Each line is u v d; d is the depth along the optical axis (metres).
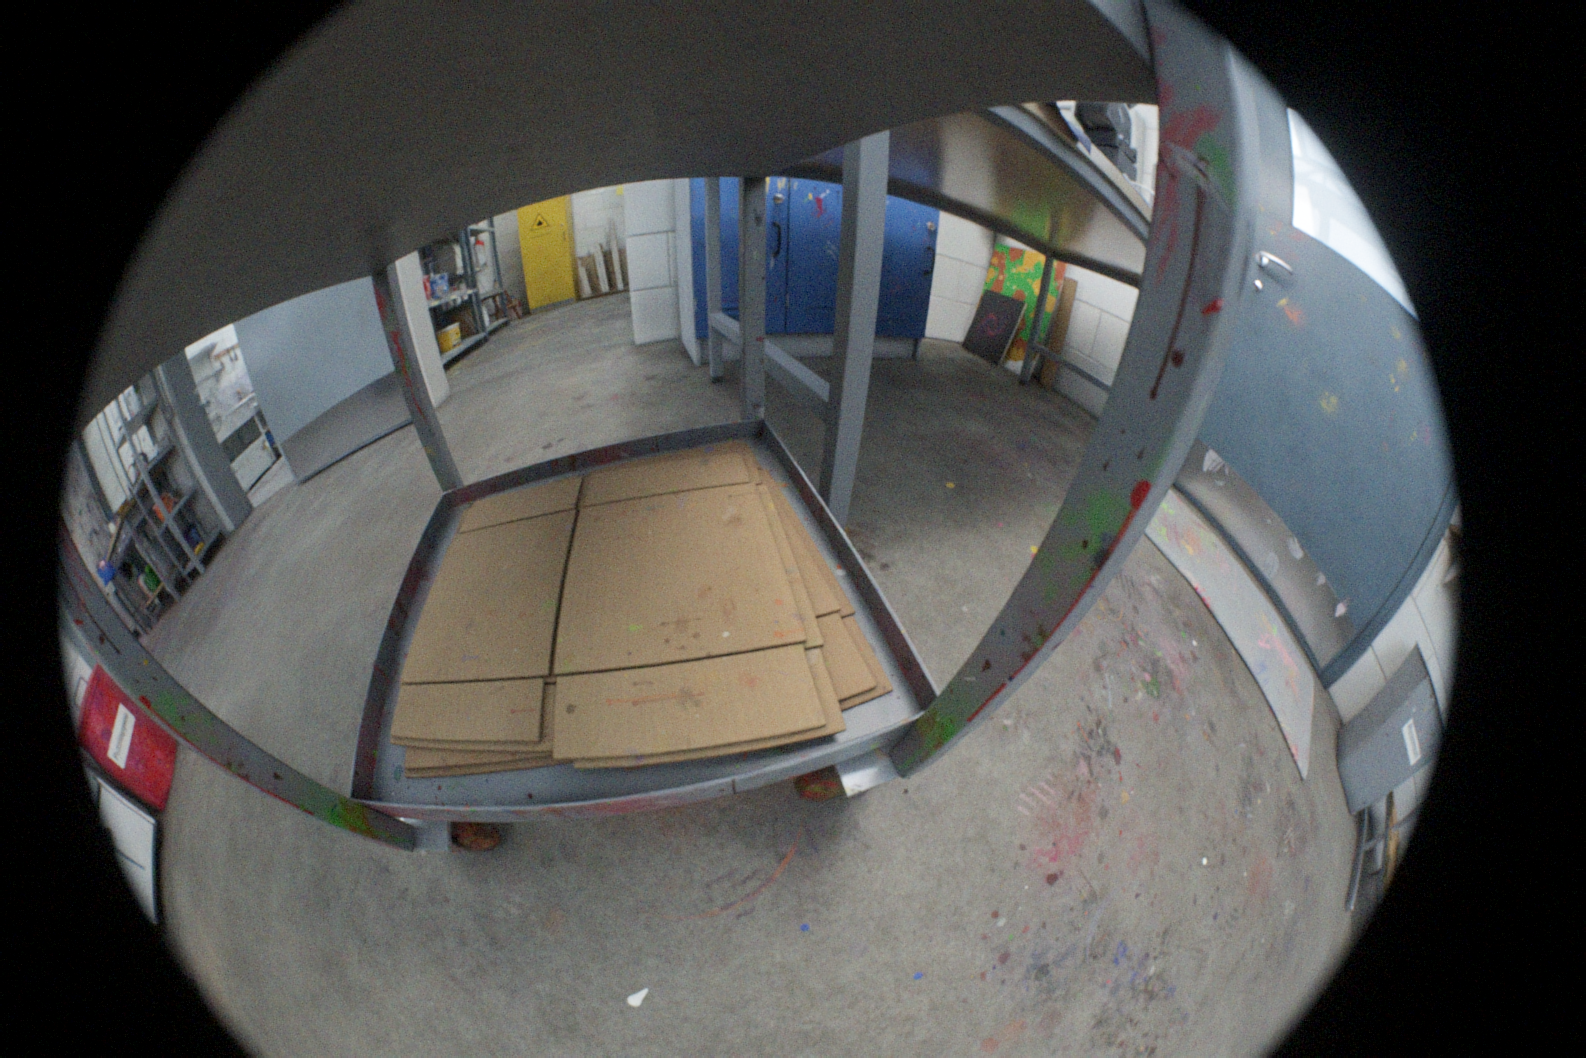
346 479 0.877
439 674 0.220
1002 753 0.351
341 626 0.433
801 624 0.264
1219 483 0.654
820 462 0.743
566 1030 0.136
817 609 0.285
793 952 0.225
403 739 0.182
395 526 0.638
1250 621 0.413
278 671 0.327
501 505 0.363
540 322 2.693
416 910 0.181
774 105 0.088
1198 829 0.192
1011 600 0.124
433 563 0.329
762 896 0.267
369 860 0.197
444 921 0.186
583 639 0.252
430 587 0.305
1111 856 0.226
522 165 0.108
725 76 0.060
